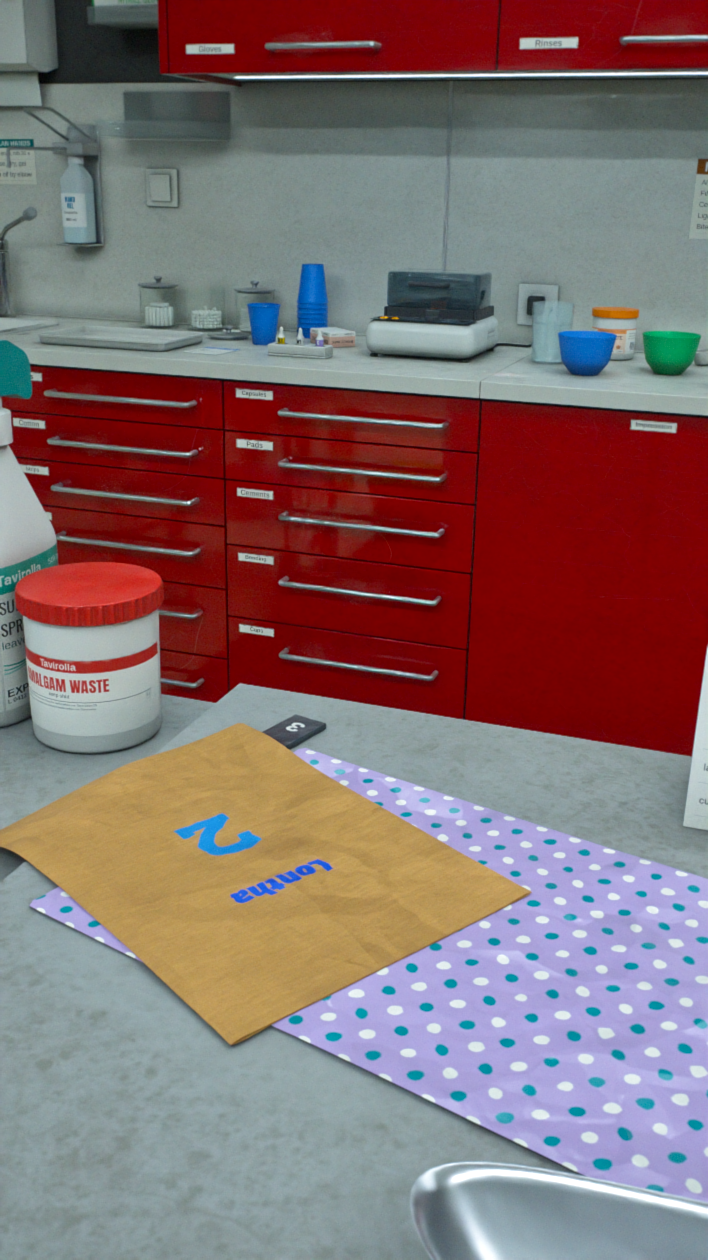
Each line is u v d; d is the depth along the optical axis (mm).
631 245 2462
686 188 2393
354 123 2572
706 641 2128
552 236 2508
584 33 2067
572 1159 442
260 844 649
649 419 2040
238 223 2729
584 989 538
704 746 673
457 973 547
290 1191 429
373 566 2300
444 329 2305
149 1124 458
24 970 546
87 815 677
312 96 2583
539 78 2411
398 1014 519
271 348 2356
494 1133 457
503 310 2591
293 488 2305
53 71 2771
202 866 627
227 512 2370
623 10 2036
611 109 2394
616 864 637
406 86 2512
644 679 2189
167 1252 404
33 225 2904
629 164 2415
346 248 2663
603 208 2457
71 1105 467
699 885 619
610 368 2286
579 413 2076
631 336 2383
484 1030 510
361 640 2360
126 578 807
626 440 2064
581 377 2169
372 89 2537
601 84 2386
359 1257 403
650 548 2109
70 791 748
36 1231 411
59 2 2714
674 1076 486
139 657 788
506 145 2482
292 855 639
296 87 2589
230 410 2298
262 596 2403
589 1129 457
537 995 533
